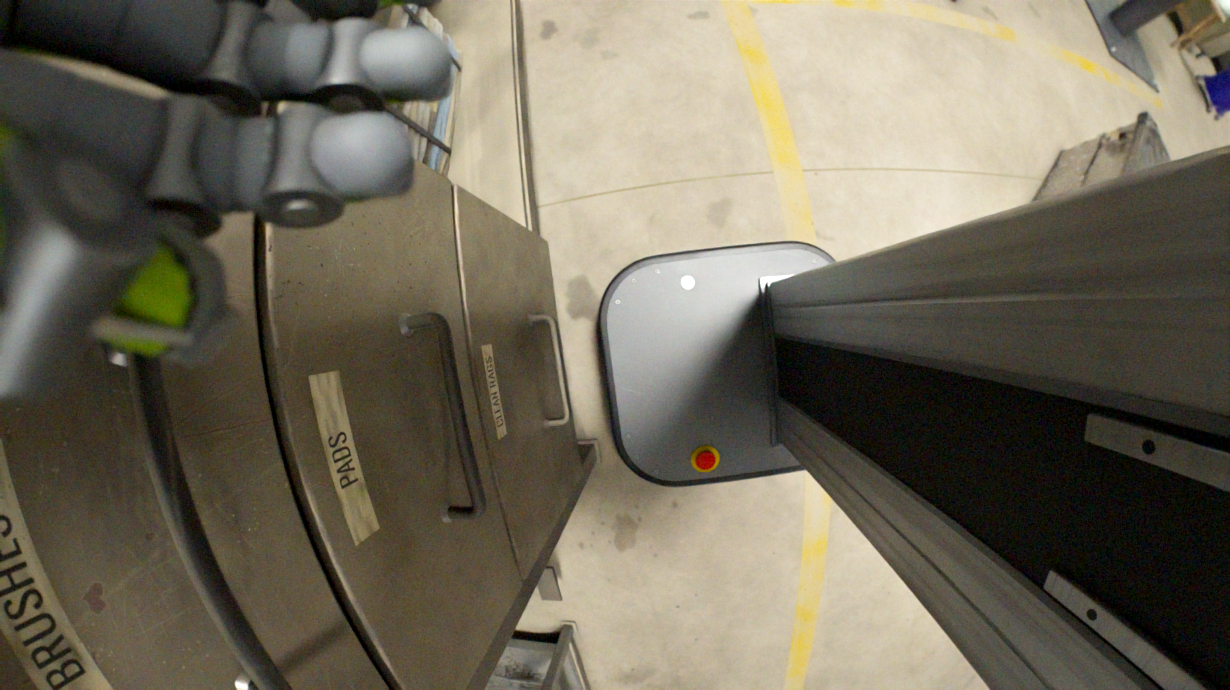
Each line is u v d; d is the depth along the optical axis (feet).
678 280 1.753
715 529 2.658
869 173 2.239
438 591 0.678
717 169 2.419
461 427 0.750
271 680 0.188
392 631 0.504
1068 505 0.221
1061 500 0.234
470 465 0.756
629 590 2.816
